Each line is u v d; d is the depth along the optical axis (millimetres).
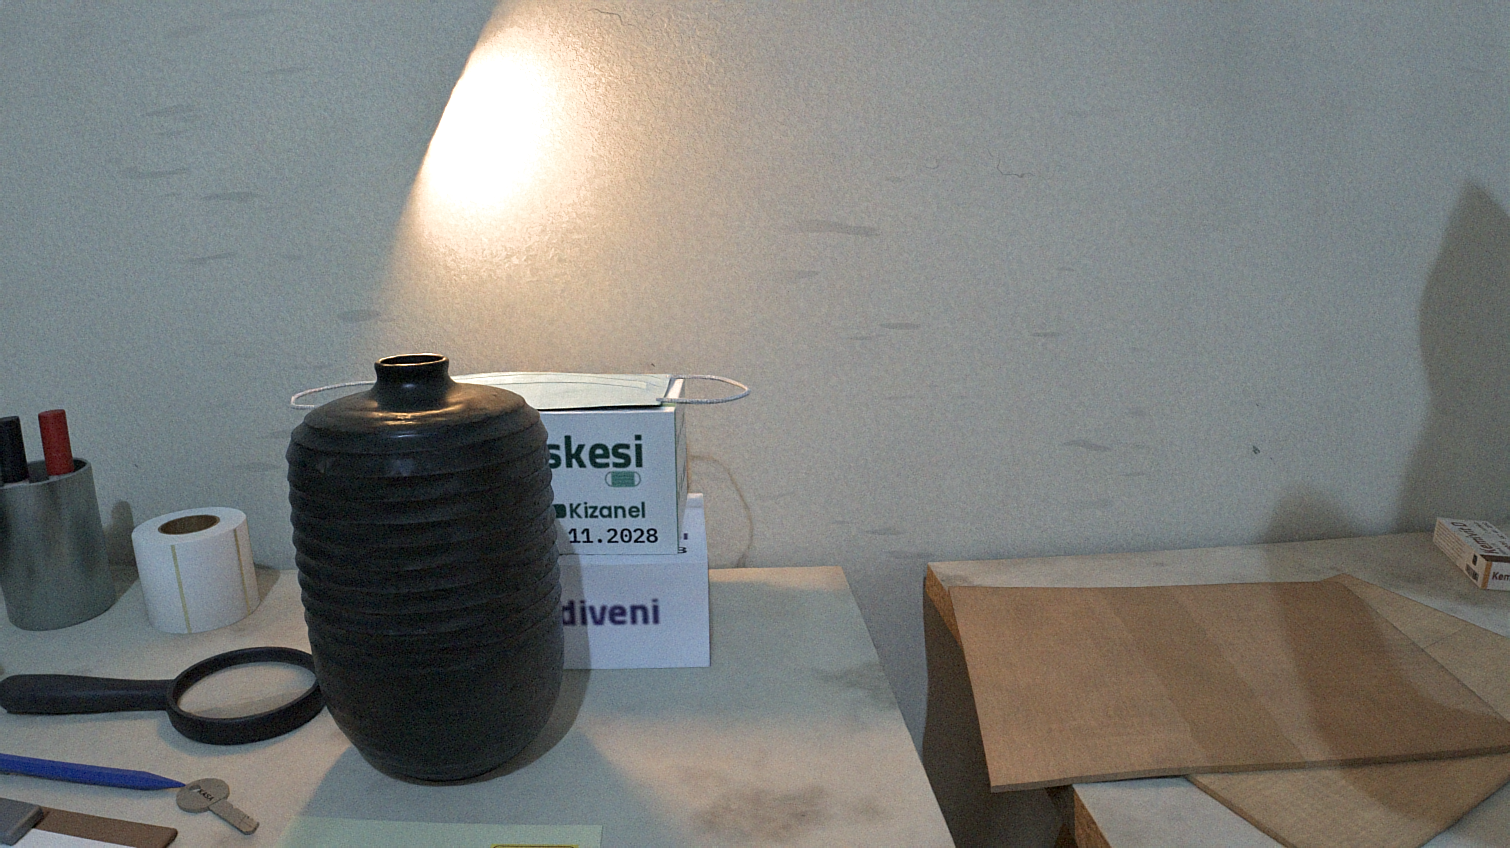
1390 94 574
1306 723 375
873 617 651
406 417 324
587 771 381
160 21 529
